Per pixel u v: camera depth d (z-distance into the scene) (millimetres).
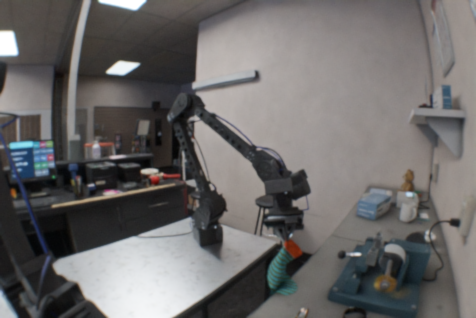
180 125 826
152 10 2463
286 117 2221
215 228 801
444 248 623
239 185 2691
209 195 781
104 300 418
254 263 703
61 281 184
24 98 3241
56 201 998
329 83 1901
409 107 1469
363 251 603
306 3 1927
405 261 446
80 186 1126
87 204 1104
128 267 590
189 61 5014
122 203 1324
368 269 579
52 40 2555
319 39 1905
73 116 1517
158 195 1541
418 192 1431
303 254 2185
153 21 2794
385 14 1463
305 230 2165
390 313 389
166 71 5796
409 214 931
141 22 2763
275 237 2408
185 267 635
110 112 5843
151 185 1519
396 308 382
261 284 1798
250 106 2497
